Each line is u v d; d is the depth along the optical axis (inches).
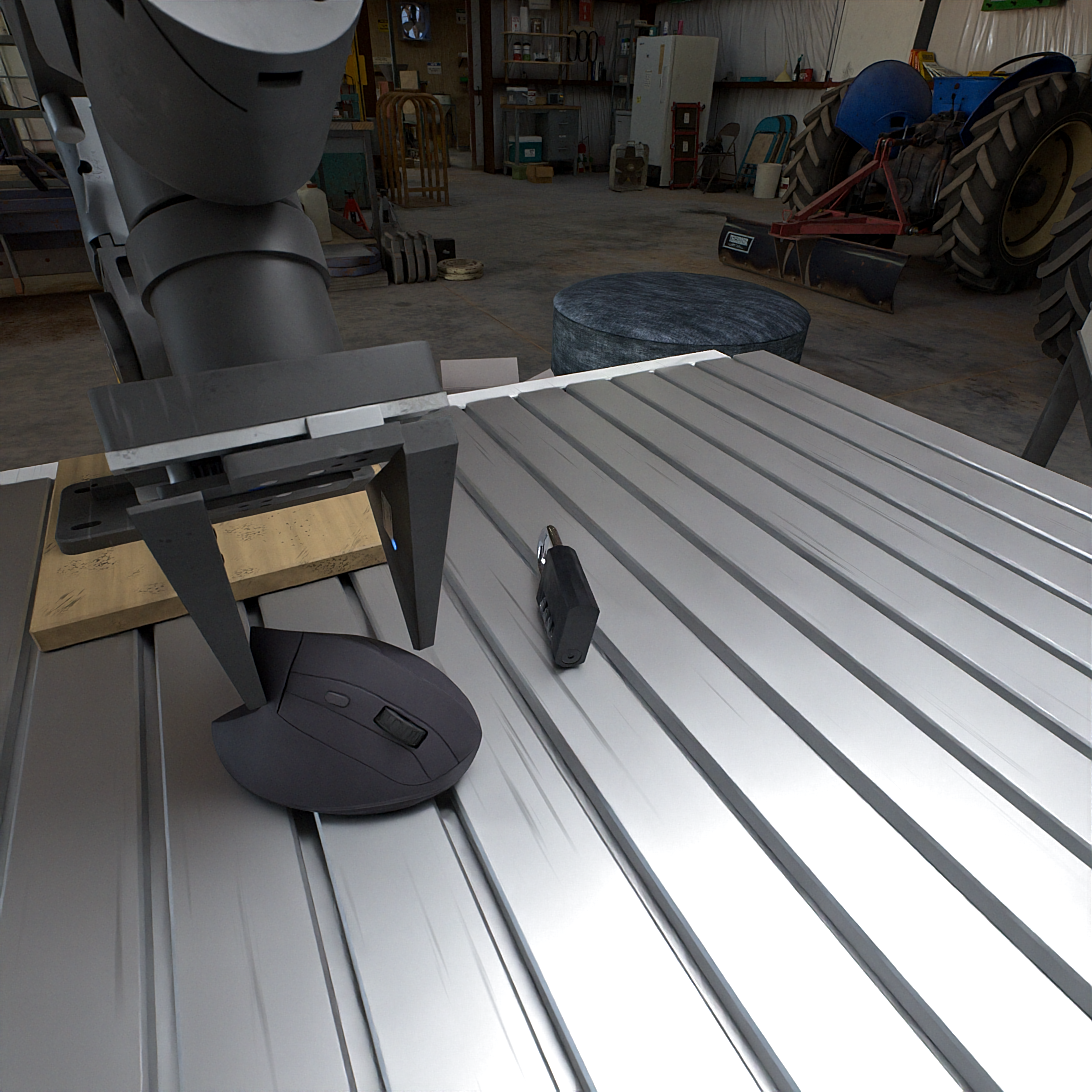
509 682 13.68
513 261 200.90
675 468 21.15
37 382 114.44
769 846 10.69
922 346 138.94
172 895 9.51
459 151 544.85
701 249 221.01
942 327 150.65
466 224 253.99
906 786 11.22
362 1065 8.29
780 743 11.92
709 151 338.23
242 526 16.29
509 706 12.53
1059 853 10.27
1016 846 10.35
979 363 130.63
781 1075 7.97
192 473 8.54
